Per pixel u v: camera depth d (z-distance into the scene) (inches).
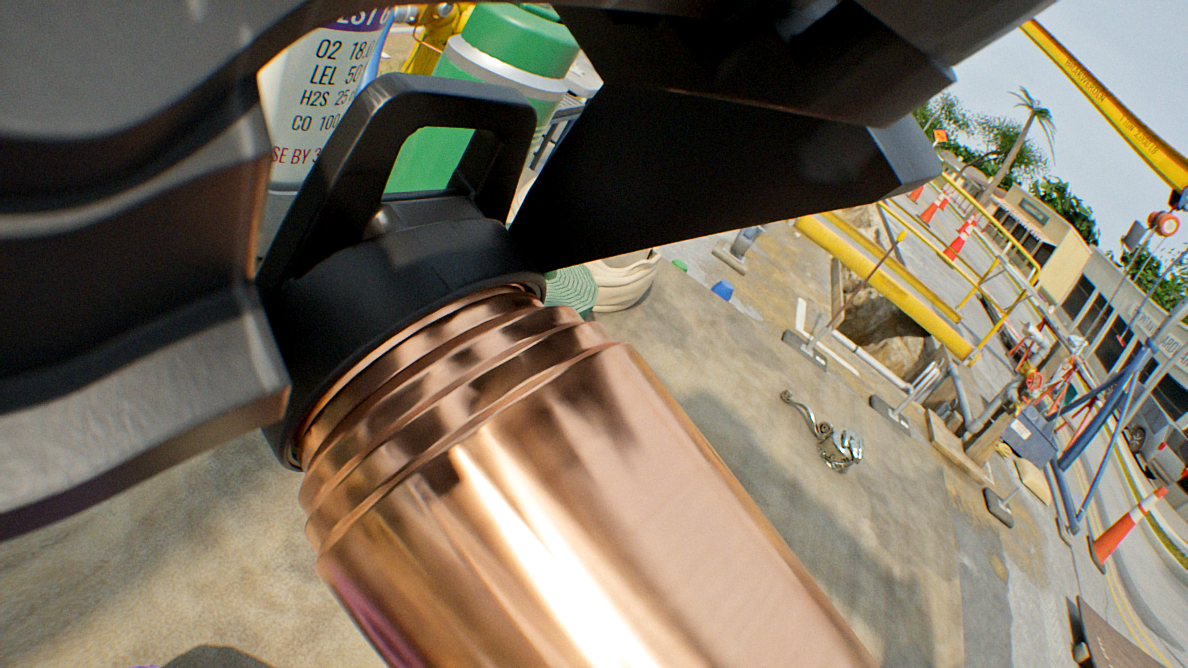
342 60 11.56
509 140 4.32
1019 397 114.75
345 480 3.20
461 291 3.66
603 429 3.42
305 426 3.70
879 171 3.16
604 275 20.05
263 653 7.86
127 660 6.05
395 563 3.06
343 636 9.05
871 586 17.44
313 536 3.49
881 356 208.57
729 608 3.24
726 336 24.74
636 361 4.08
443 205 4.13
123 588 6.71
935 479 25.62
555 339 3.69
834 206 3.41
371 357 3.54
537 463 3.18
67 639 5.86
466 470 3.09
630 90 4.00
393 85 3.16
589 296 17.64
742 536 3.62
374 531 3.08
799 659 3.30
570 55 10.63
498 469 3.12
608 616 3.02
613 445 3.40
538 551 3.04
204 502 9.14
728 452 18.88
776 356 25.85
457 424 3.22
